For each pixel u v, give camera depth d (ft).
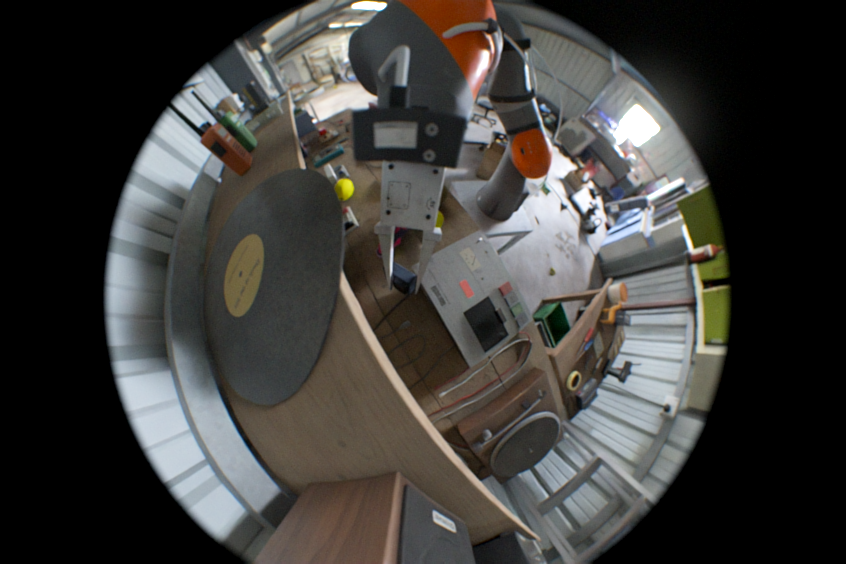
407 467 0.293
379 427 0.311
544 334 3.369
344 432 0.308
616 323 1.697
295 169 0.396
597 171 4.000
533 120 0.660
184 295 0.248
